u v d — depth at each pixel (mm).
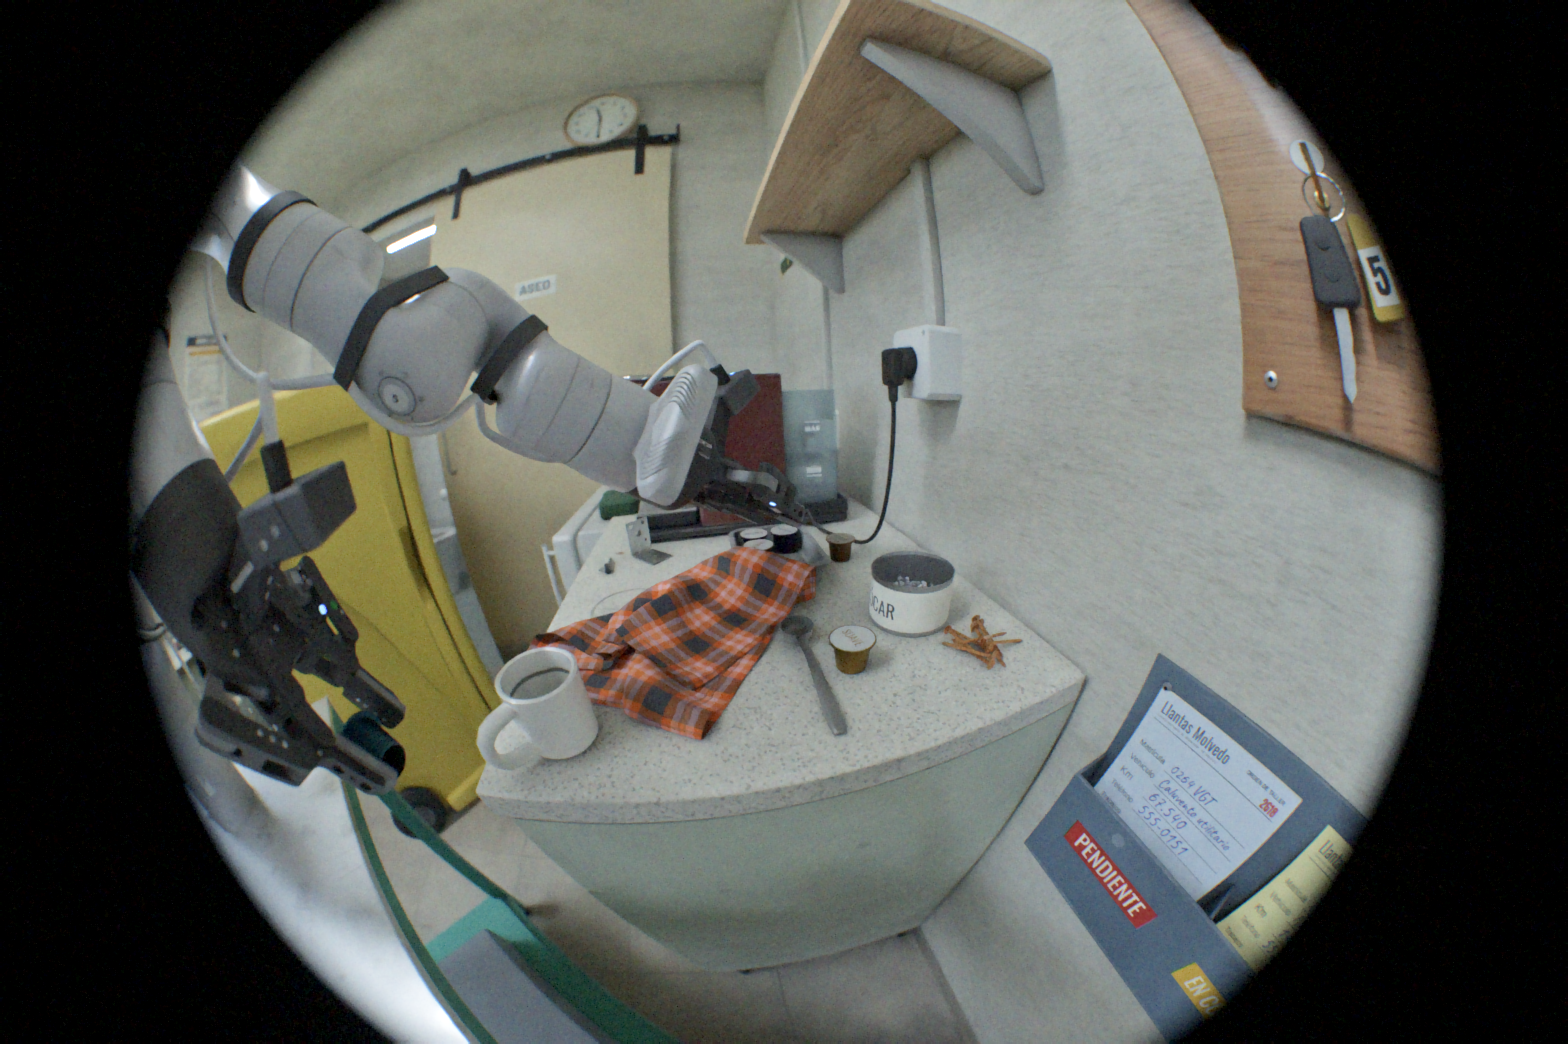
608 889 218
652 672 273
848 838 240
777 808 207
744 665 306
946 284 383
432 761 697
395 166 623
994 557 384
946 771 233
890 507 627
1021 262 265
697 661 307
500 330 185
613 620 341
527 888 569
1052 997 137
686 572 416
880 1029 290
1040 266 246
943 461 462
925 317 419
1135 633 209
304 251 56
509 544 1267
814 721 247
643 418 241
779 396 547
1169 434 172
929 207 354
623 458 239
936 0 152
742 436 553
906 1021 298
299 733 60
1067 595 282
